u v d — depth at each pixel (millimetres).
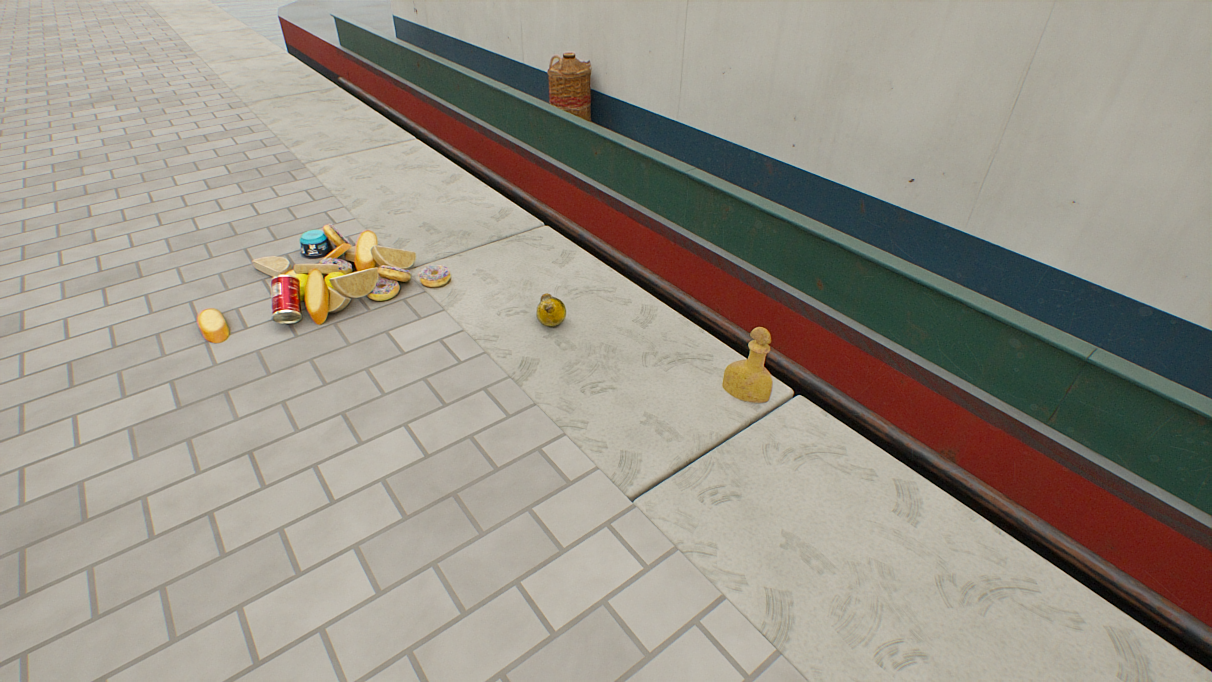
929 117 1744
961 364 1484
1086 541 1357
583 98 2844
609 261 2517
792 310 1816
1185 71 1278
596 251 2499
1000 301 1770
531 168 2750
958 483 1529
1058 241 1595
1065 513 1374
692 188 2015
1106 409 1258
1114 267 1515
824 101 1990
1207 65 1247
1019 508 1444
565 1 2856
